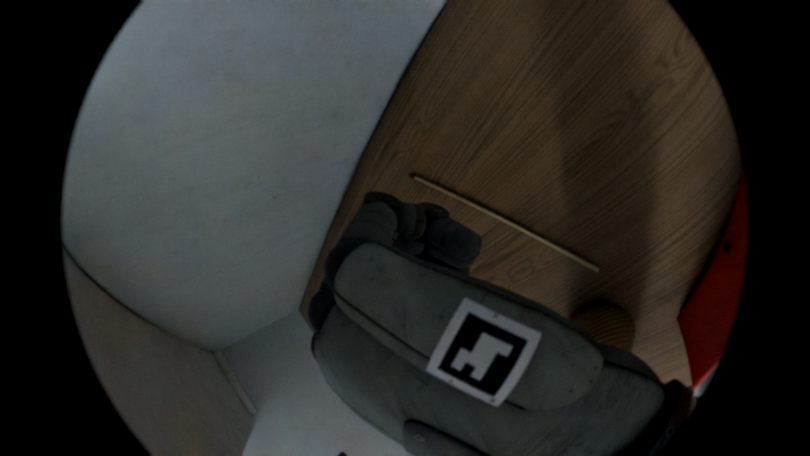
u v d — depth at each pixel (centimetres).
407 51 21.3
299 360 79.3
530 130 17.5
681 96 8.4
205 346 55.3
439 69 20.7
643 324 14.6
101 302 12.8
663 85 9.2
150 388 15.3
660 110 10.1
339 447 67.5
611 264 16.0
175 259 22.8
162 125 11.7
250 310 55.8
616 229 15.1
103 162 8.8
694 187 9.7
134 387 11.7
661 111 10.1
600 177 15.0
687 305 10.6
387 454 71.7
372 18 15.9
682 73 7.6
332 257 6.5
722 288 6.9
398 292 5.4
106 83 5.6
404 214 9.9
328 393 77.2
